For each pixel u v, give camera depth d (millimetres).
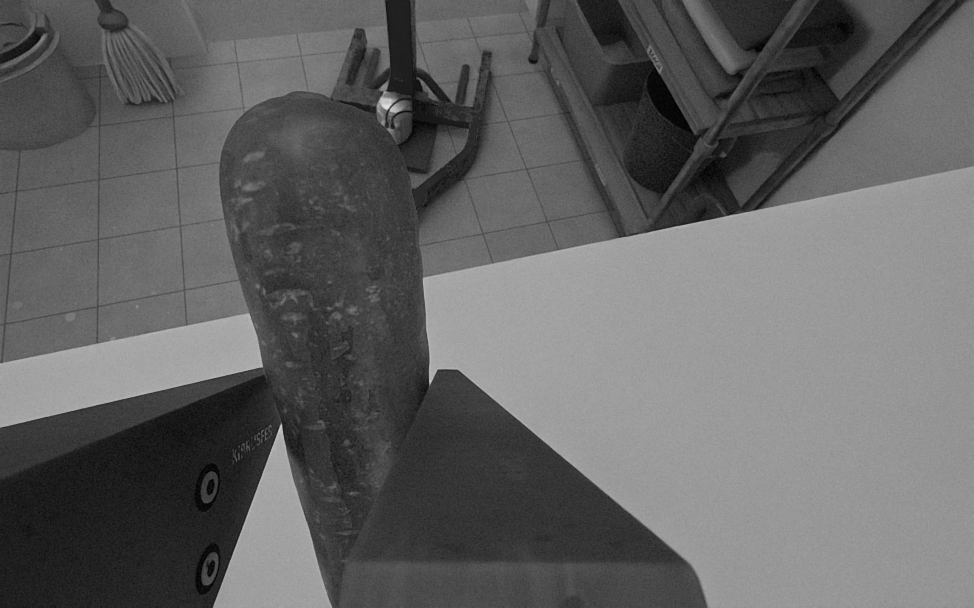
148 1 1466
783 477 325
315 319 95
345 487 104
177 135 1505
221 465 95
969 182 455
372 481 105
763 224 410
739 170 1415
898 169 1009
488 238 1467
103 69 1579
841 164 1122
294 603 270
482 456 60
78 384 305
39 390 301
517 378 335
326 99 105
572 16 1499
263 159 91
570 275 372
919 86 942
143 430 73
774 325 372
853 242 412
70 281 1285
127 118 1512
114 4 1448
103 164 1437
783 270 393
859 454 337
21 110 1322
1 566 51
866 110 1044
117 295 1282
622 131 1505
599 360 346
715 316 370
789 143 1240
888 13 966
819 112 1080
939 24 891
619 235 1519
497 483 51
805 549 308
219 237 1379
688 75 1072
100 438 65
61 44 1504
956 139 903
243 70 1637
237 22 1724
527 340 347
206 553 90
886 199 436
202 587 89
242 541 279
